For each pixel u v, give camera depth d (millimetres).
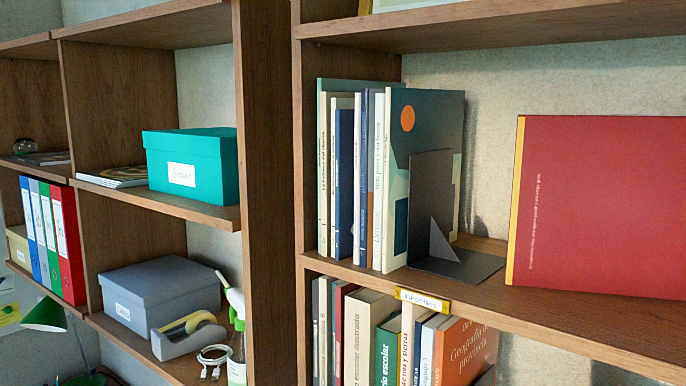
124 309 1096
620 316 477
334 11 661
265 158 712
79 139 1098
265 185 720
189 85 1233
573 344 439
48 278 1313
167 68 1244
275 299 769
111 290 1119
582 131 505
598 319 470
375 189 587
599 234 521
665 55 573
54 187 1173
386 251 587
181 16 747
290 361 818
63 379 1842
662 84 579
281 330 790
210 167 807
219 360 944
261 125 698
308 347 714
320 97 617
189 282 1107
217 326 1025
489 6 441
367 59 734
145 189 952
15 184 1556
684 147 484
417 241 627
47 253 1288
